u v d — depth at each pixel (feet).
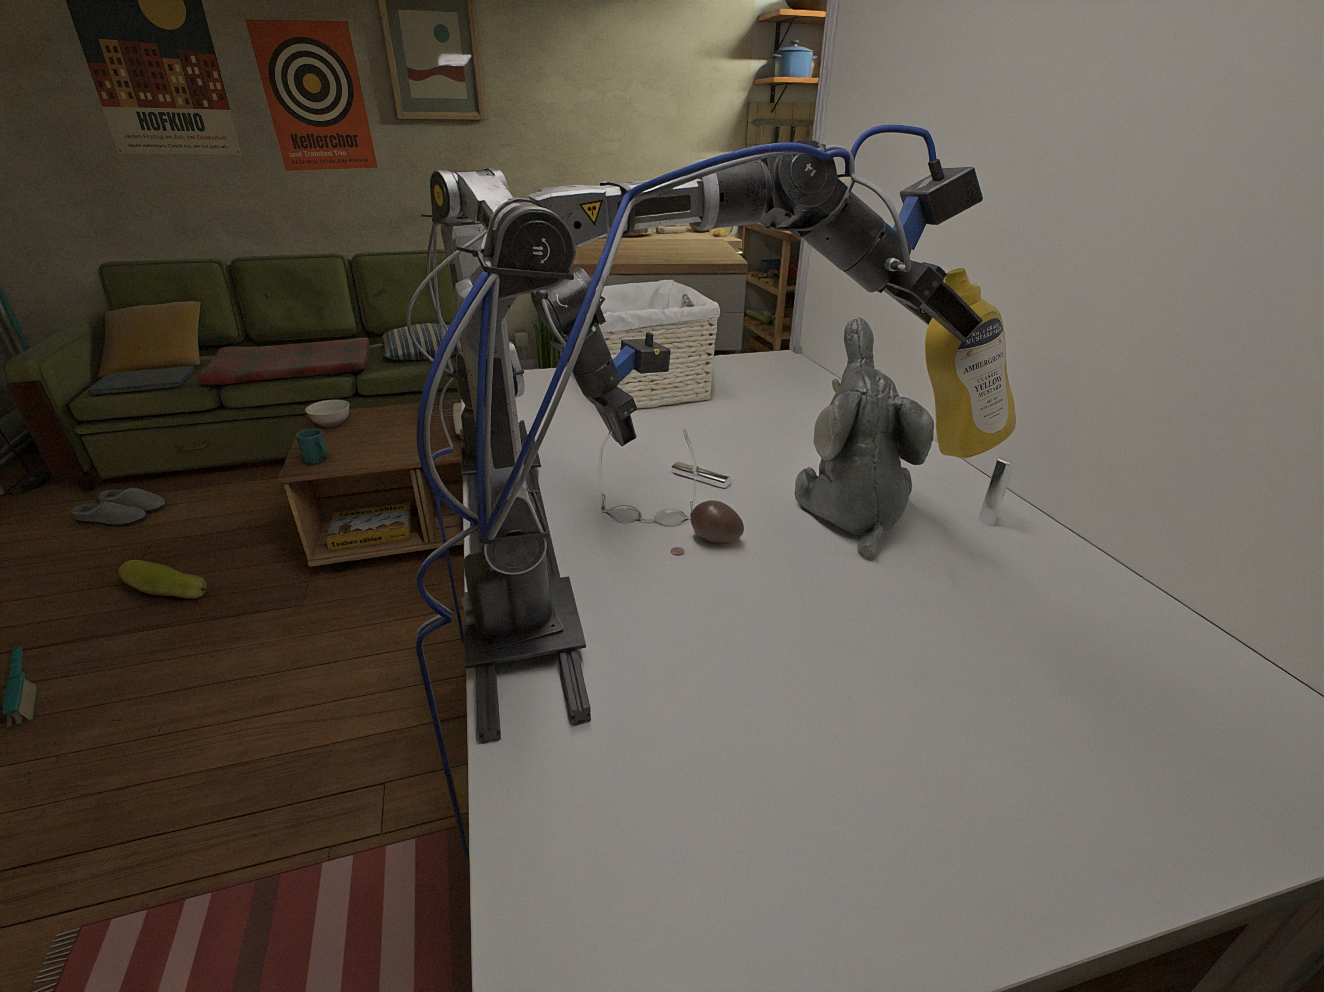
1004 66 3.222
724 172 1.850
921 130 1.914
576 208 1.757
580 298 2.646
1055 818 1.846
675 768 1.983
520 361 12.832
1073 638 2.501
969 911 1.625
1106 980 4.018
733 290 8.591
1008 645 2.465
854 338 3.191
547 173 11.415
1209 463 2.521
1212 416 2.490
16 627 6.769
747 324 13.157
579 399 4.665
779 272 11.918
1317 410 2.171
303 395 9.306
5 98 9.061
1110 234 2.796
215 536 8.289
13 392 8.264
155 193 10.020
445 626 6.824
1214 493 2.517
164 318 9.642
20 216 9.702
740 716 2.160
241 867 4.599
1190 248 2.492
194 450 9.258
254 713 5.800
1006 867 1.723
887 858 1.742
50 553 7.938
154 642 6.587
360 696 5.995
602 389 2.876
